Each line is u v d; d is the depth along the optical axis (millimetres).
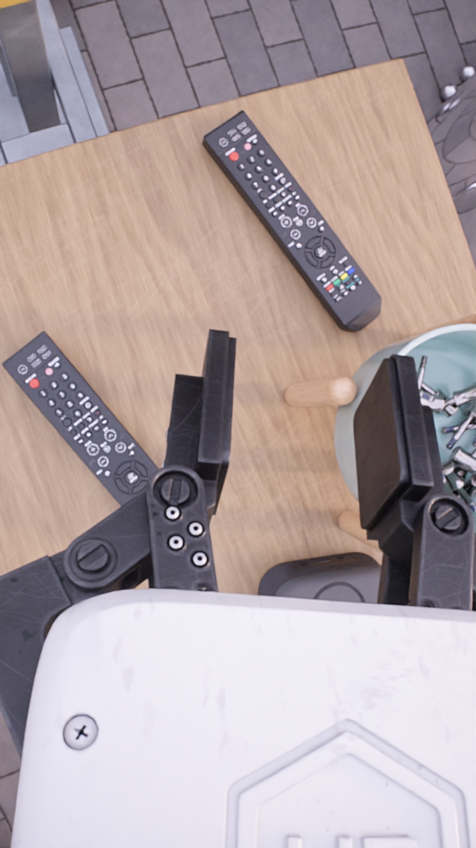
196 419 145
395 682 99
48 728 89
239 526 600
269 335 597
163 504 128
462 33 1544
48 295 559
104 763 87
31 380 538
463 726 97
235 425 595
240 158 562
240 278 589
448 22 1536
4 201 548
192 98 1431
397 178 612
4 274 551
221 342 148
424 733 96
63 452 568
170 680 94
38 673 96
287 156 592
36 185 552
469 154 1274
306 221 576
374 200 609
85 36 1380
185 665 96
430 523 134
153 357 578
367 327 614
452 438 505
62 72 626
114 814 84
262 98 585
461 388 519
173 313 580
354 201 606
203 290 584
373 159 607
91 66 1386
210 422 135
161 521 124
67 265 561
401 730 95
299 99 591
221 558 598
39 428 563
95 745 89
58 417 545
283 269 596
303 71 1475
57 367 541
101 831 83
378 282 614
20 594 119
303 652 100
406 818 89
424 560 129
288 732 93
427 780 93
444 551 130
